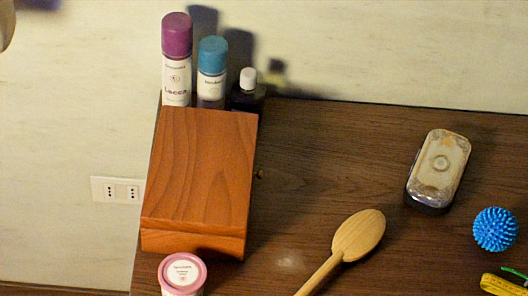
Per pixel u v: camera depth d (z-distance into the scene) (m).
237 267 1.359
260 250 1.381
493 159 1.529
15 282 2.097
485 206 1.462
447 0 1.429
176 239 1.335
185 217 1.307
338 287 1.346
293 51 1.526
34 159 1.764
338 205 1.446
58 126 1.690
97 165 1.769
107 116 1.664
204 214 1.313
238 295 1.327
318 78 1.570
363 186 1.474
